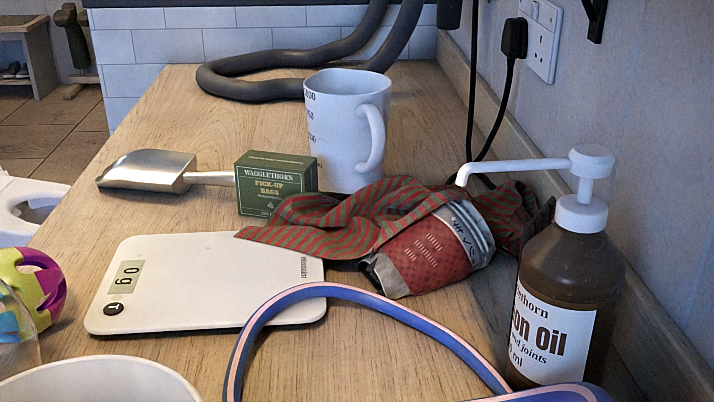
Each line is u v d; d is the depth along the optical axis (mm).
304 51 1370
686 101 475
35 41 3988
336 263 701
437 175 901
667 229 507
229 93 1182
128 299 613
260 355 569
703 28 452
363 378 543
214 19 1388
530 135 839
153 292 623
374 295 614
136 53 1411
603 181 622
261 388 532
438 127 1069
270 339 588
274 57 1371
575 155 435
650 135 529
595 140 638
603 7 603
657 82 516
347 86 876
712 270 449
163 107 1162
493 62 1013
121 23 1381
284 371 550
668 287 508
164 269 658
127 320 584
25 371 450
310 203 767
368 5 1392
